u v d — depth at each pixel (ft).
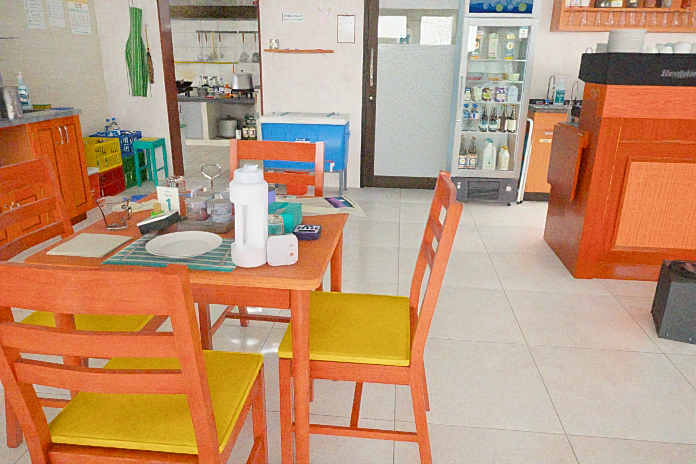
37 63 13.565
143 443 3.593
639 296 9.395
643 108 8.983
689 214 9.631
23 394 3.342
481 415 6.182
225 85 24.862
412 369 4.650
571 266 10.314
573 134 10.157
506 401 6.443
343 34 15.436
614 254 10.003
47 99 14.013
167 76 16.488
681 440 5.826
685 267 7.897
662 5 14.311
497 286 9.715
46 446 3.594
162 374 3.144
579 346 7.714
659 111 8.973
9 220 5.291
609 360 7.366
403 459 5.483
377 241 11.996
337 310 5.517
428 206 14.913
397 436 4.936
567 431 5.937
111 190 15.314
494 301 9.108
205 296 4.197
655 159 9.326
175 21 24.745
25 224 10.839
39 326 3.083
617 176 9.521
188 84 24.254
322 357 4.698
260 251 4.057
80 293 2.834
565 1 14.029
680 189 9.501
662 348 7.697
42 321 5.155
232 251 4.083
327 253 4.414
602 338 7.948
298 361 4.250
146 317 5.307
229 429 3.744
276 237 4.053
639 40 9.134
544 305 8.990
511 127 14.399
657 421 6.128
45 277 2.822
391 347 4.815
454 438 5.799
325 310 5.511
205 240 4.547
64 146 11.946
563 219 10.950
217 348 7.505
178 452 3.587
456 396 6.523
